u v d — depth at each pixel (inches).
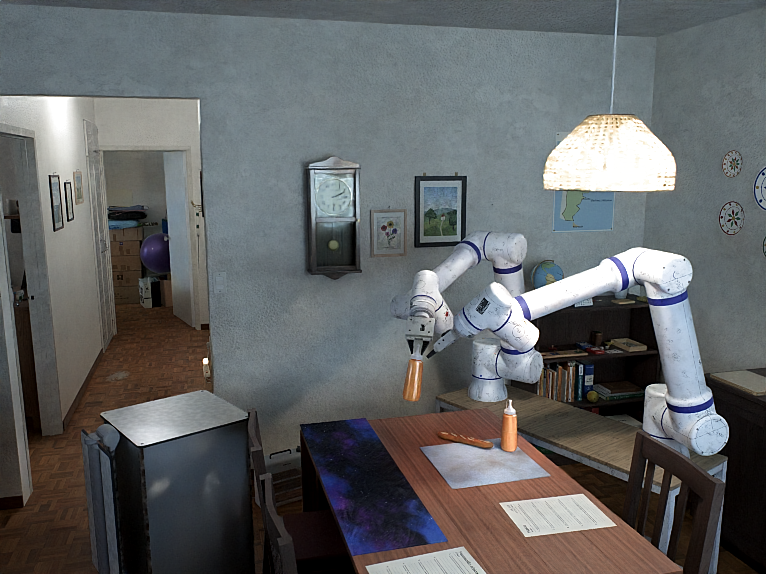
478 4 131.05
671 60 160.71
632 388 168.94
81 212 236.03
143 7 132.22
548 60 159.19
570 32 158.73
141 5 130.60
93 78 135.04
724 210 146.22
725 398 124.99
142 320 325.56
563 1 128.99
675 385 93.98
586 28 154.23
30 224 174.56
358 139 150.89
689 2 130.24
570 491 89.17
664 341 92.58
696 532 81.22
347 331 158.16
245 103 143.34
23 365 185.52
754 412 118.49
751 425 119.36
